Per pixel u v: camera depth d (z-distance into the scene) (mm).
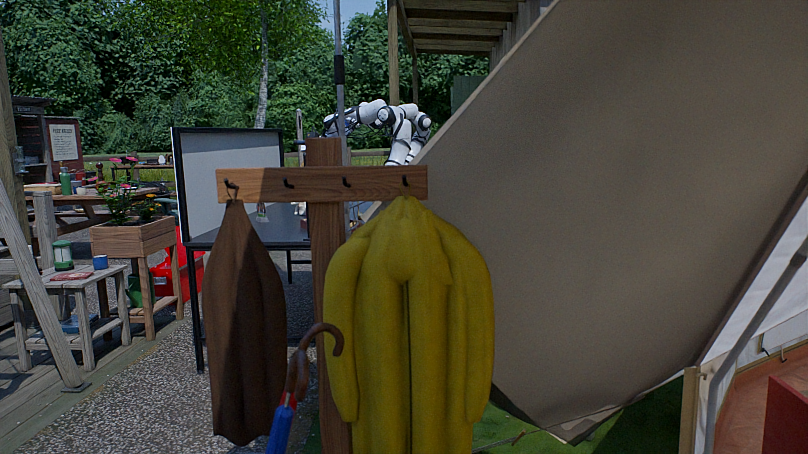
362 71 44864
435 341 1514
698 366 1706
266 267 1540
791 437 1521
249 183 1554
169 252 4286
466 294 1501
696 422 1740
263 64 13950
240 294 1531
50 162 9401
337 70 1932
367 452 1644
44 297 2849
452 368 1551
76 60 45902
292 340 3024
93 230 3484
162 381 3002
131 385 2961
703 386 1857
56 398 2828
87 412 2679
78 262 5951
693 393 1723
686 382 1718
